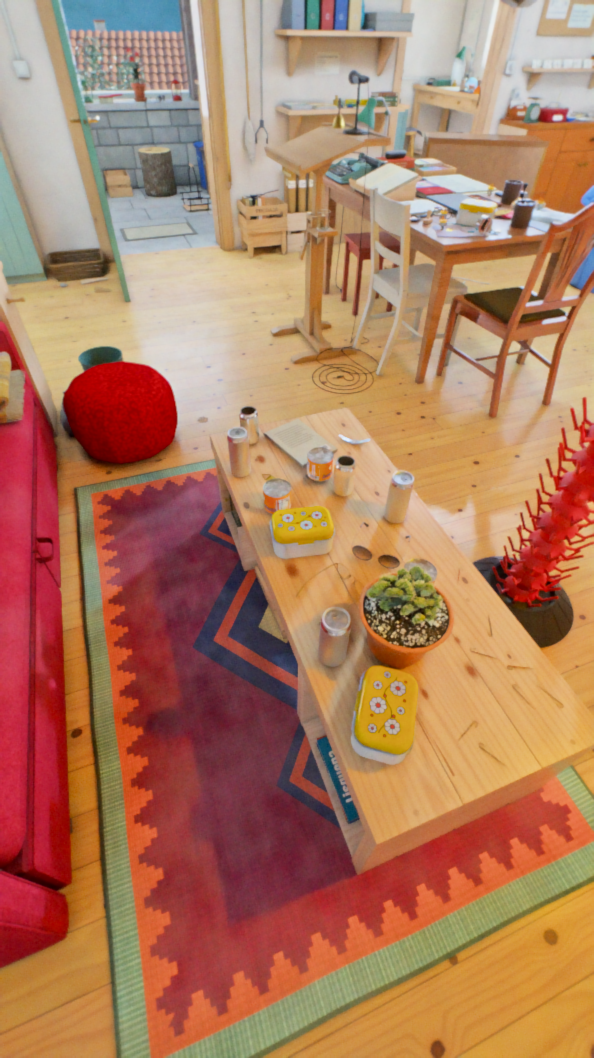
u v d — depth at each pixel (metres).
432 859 1.175
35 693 1.191
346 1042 0.966
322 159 2.206
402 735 0.909
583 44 4.230
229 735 1.374
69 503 2.036
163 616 1.646
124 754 1.334
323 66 3.704
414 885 1.139
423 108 6.731
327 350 2.916
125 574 1.770
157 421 2.108
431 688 1.068
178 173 5.972
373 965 1.041
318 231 2.529
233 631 1.610
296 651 1.144
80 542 1.876
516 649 1.138
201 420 2.474
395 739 0.904
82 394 2.020
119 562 1.808
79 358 2.373
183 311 3.414
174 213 5.180
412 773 0.945
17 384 1.792
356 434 1.731
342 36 3.622
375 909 1.107
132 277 3.857
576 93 4.490
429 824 0.932
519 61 4.146
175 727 1.387
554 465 2.260
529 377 2.831
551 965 1.049
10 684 1.063
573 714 1.032
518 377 2.829
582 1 3.992
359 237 3.226
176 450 2.299
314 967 1.037
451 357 2.991
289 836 1.204
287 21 3.347
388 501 1.377
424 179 2.961
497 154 3.875
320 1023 0.979
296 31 3.307
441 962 1.046
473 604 1.226
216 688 1.470
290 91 3.738
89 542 1.876
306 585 1.260
